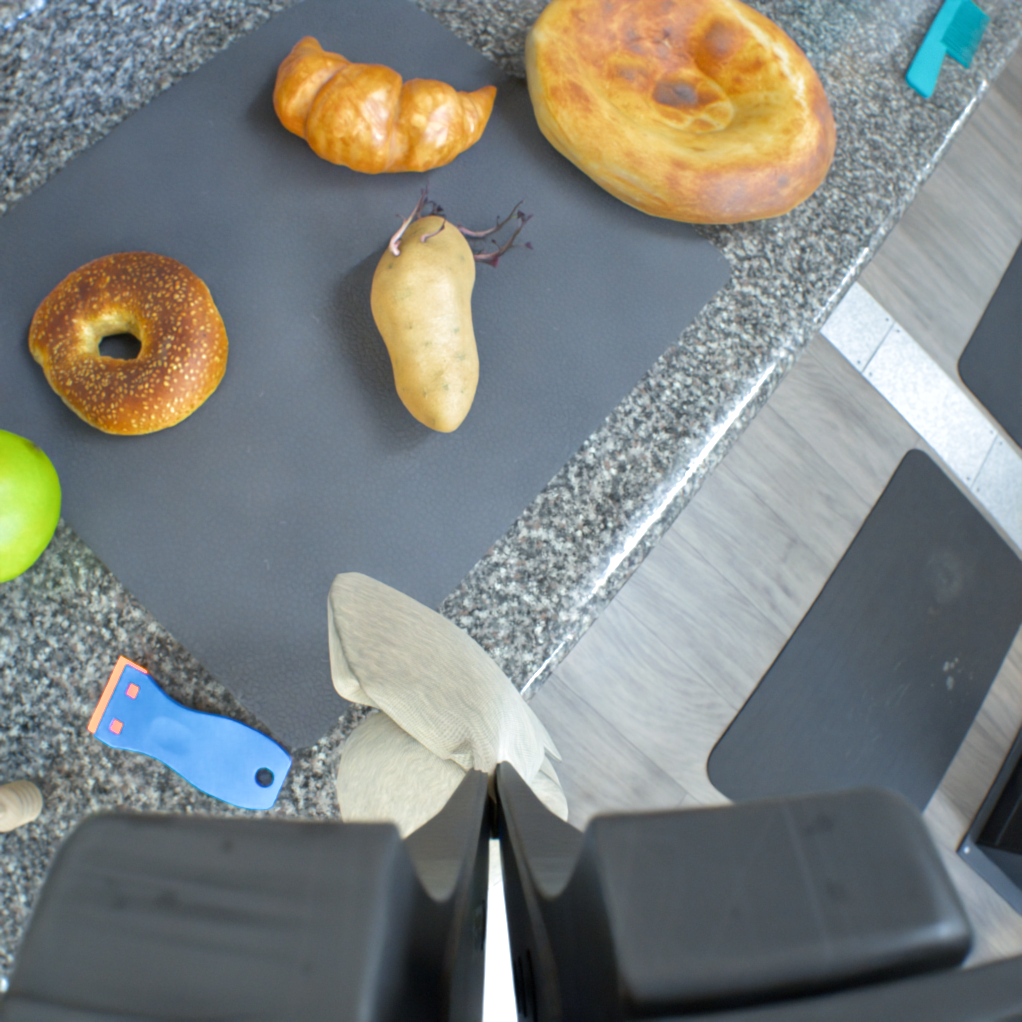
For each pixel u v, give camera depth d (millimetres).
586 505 380
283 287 368
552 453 378
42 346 318
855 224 460
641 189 393
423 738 147
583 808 1221
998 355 1631
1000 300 1676
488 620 358
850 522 1443
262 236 372
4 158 333
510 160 412
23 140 336
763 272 436
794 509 1421
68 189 356
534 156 415
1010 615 1478
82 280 323
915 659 1403
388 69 356
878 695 1369
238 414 350
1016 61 1986
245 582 335
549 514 375
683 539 1360
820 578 1402
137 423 321
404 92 359
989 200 1766
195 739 312
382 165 369
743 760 1288
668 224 423
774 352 422
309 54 350
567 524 376
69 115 351
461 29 434
